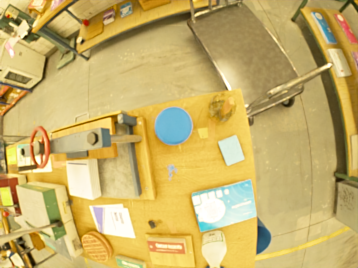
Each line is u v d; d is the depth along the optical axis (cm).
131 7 132.6
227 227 41.1
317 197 94.2
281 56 87.8
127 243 49.7
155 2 119.7
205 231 42.8
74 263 163.5
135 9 133.4
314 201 94.7
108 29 140.4
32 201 47.8
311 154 100.5
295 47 108.5
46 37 143.2
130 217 49.9
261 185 111.8
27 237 212.8
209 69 130.6
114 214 51.3
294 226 97.7
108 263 51.7
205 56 132.3
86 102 165.6
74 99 172.5
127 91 150.6
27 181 72.4
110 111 154.4
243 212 39.8
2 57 116.2
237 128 43.1
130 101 148.7
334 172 90.3
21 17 94.1
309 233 91.3
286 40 111.2
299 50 107.2
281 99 87.2
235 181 42.0
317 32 83.3
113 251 51.2
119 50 158.9
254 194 40.0
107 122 38.8
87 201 55.7
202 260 41.8
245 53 95.4
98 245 49.1
